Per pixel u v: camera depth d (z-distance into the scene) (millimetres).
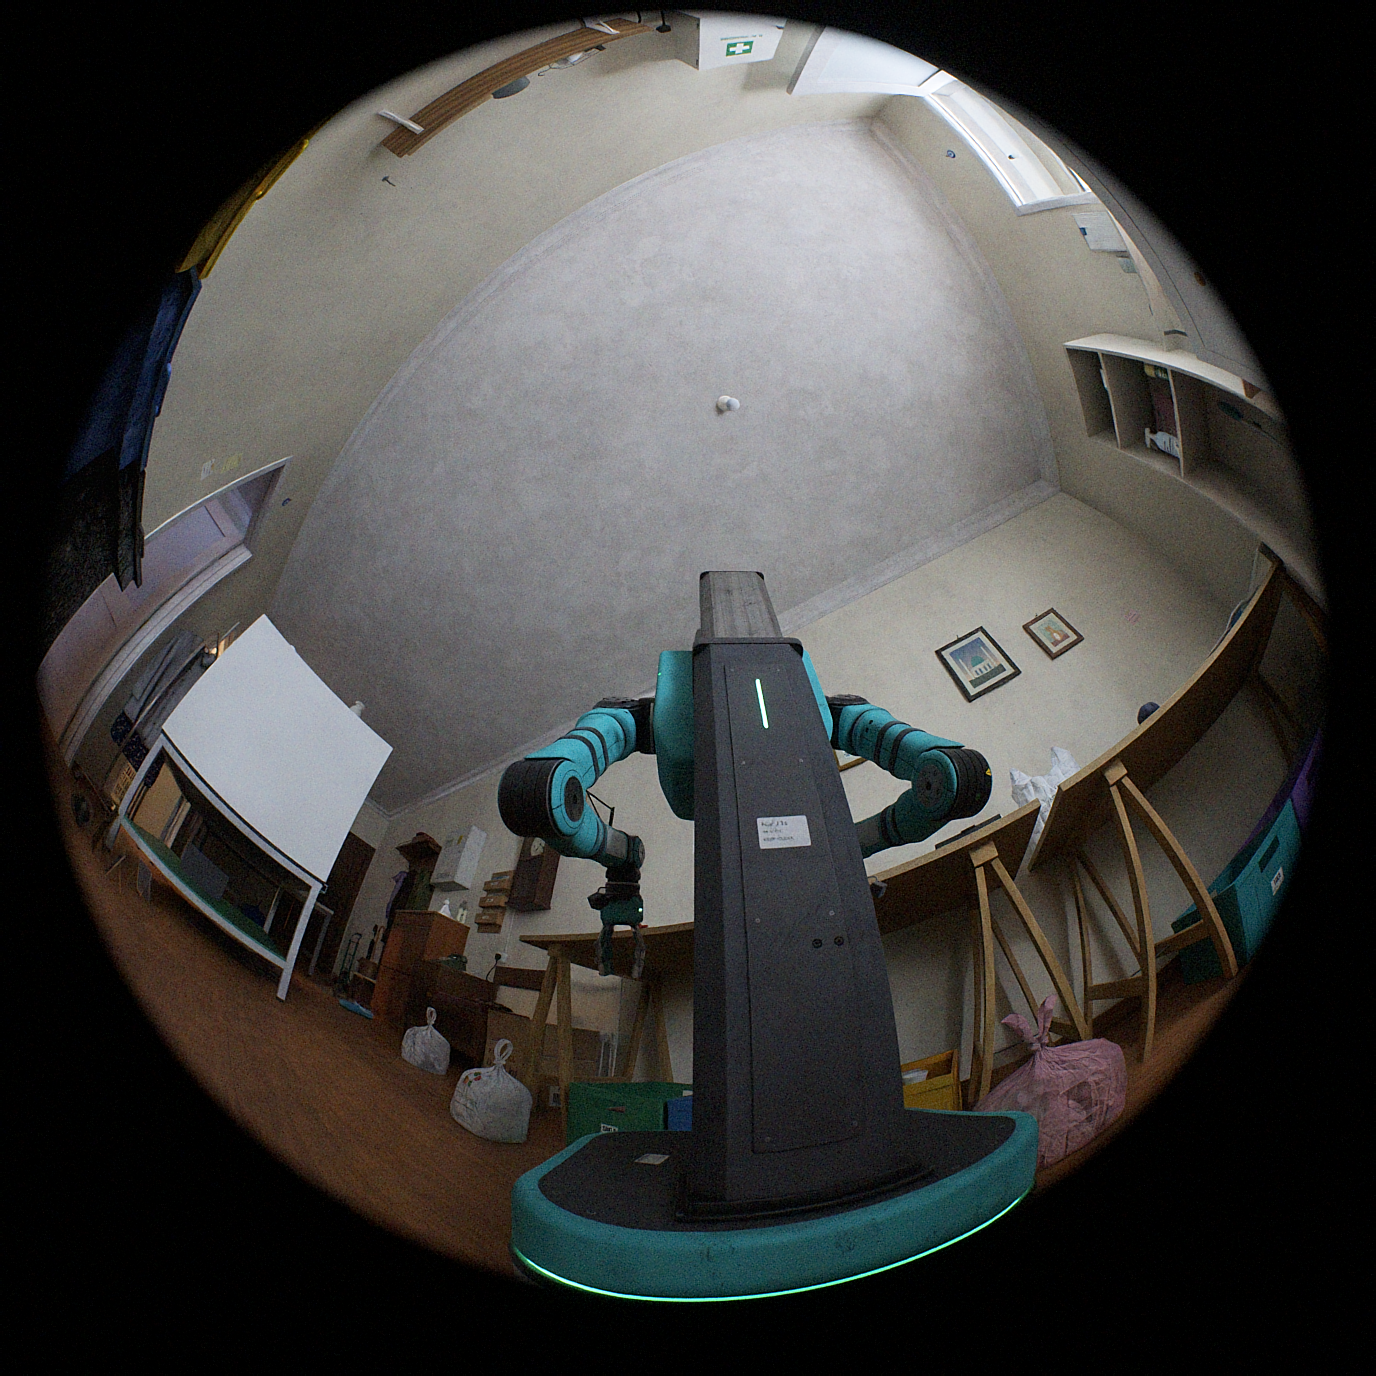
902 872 719
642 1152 194
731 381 1853
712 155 911
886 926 1017
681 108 466
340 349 989
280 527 1795
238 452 854
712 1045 196
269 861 1294
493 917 2170
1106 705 1036
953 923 980
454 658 3008
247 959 781
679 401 1930
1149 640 979
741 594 729
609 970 567
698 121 588
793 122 625
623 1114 535
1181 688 433
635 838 692
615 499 2278
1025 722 1292
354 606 2696
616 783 2619
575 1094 618
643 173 981
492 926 2173
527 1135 487
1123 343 525
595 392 1891
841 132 654
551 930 1938
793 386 1848
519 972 1751
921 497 2175
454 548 2440
